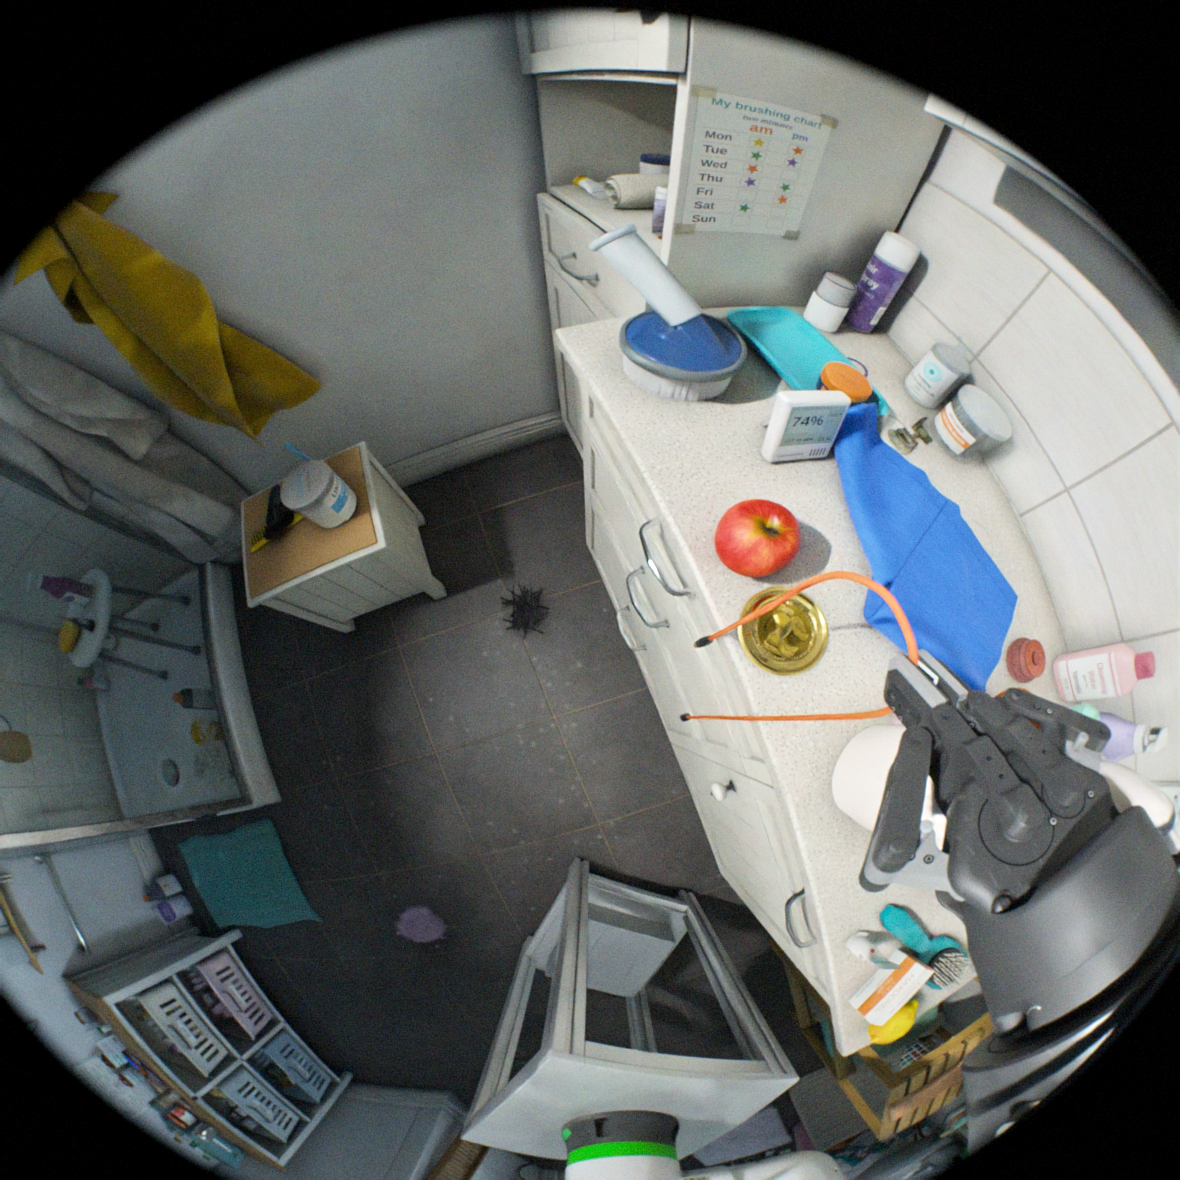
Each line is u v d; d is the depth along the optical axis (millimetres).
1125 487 176
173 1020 462
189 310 332
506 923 1077
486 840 1126
